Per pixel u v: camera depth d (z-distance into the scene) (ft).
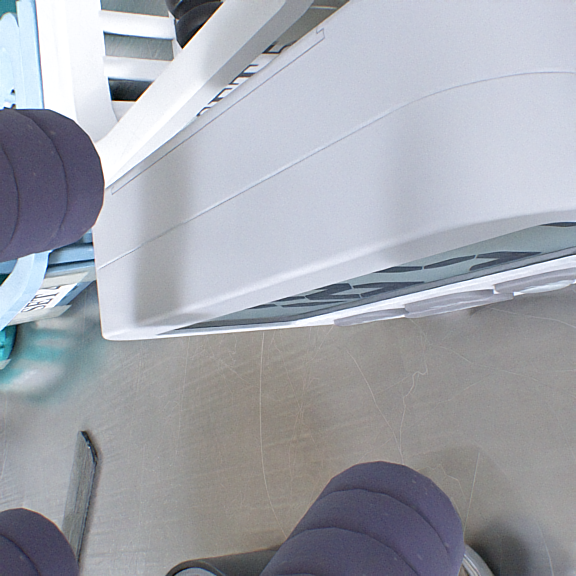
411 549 0.187
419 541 0.192
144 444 0.968
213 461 0.815
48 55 0.810
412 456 0.560
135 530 0.995
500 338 0.491
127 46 1.006
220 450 0.802
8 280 0.948
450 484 0.529
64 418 1.237
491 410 0.498
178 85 0.546
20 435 1.462
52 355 1.288
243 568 0.646
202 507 0.837
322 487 0.653
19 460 1.469
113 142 0.651
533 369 0.470
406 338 0.565
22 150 0.210
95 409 1.116
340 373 0.631
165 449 0.916
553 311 0.458
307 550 0.181
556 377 0.456
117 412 1.044
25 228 0.213
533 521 0.471
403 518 0.195
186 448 0.869
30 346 1.399
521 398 0.478
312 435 0.664
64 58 0.760
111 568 1.068
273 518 0.717
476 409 0.509
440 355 0.536
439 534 0.203
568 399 0.449
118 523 1.044
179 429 0.883
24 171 0.209
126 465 1.018
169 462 0.907
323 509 0.200
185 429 0.870
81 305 1.163
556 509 0.457
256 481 0.742
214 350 0.812
